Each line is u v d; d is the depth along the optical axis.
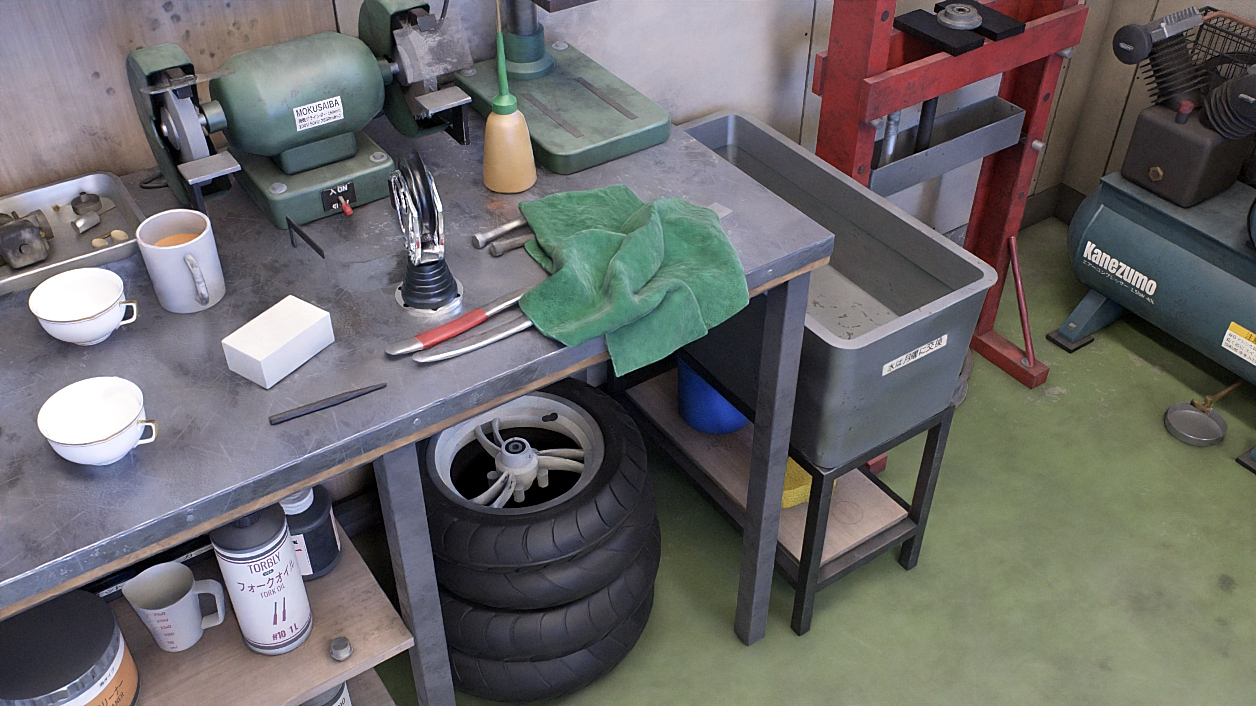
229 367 1.261
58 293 1.307
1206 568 2.157
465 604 1.810
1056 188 2.999
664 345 1.354
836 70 1.969
